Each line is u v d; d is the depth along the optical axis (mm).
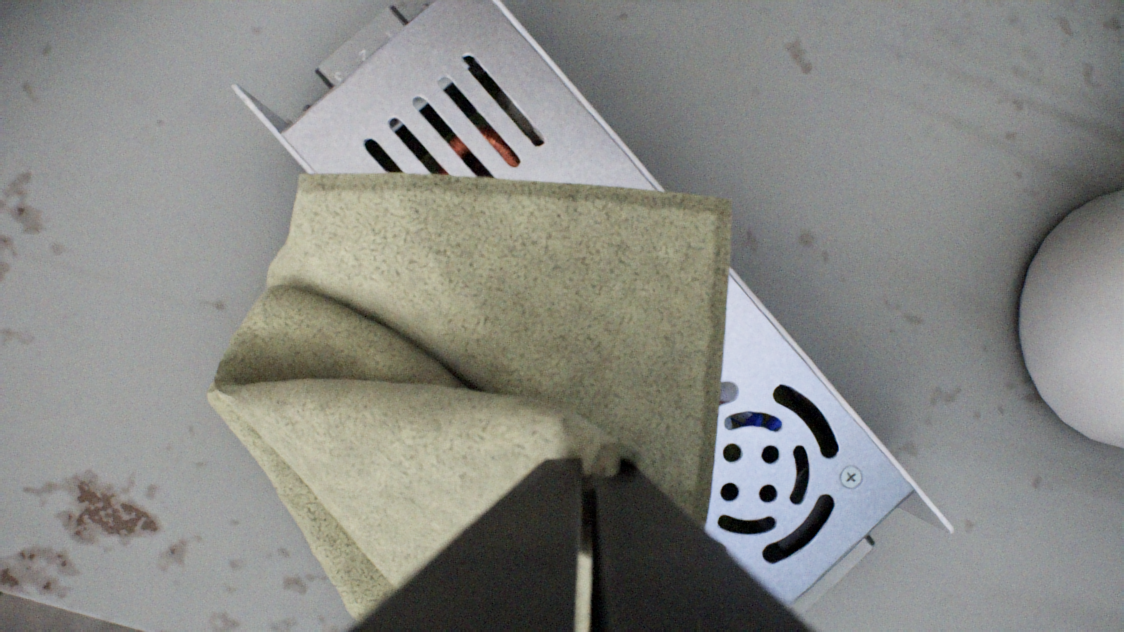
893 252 195
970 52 195
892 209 195
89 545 179
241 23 179
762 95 191
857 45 193
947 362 197
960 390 197
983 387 198
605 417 143
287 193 181
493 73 145
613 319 146
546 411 104
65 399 178
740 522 185
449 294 141
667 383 147
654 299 147
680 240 147
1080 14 198
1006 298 198
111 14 177
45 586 178
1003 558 200
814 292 193
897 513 197
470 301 141
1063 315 177
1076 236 181
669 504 71
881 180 194
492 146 153
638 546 54
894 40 193
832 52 192
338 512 155
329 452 136
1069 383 180
